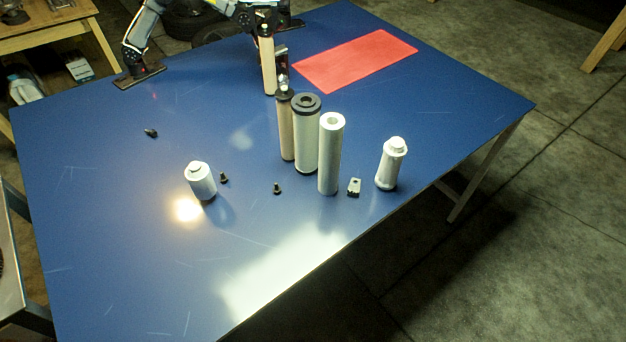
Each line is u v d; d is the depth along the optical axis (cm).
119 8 341.4
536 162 211.0
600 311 151.2
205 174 78.5
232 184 90.1
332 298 152.6
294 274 73.9
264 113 109.7
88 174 91.4
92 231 79.9
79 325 66.2
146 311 68.2
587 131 231.2
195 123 105.9
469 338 142.7
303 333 142.7
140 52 112.0
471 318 148.1
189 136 101.9
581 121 238.1
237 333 142.2
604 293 156.7
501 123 108.7
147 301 69.5
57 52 230.9
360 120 108.3
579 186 198.8
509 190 195.8
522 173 204.7
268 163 95.3
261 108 111.4
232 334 141.9
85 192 87.4
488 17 343.9
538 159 212.7
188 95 115.2
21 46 159.9
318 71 126.2
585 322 148.0
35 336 122.2
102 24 318.5
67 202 85.3
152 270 73.9
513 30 326.4
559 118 239.8
